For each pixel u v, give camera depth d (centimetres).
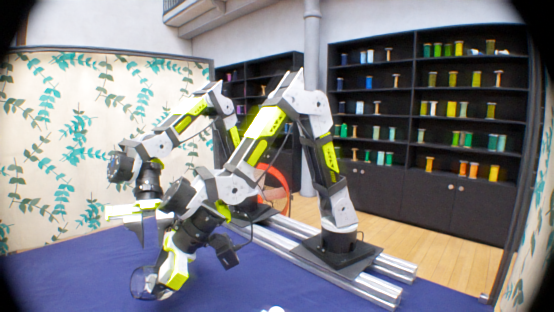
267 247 76.6
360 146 335.4
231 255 49.9
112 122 87.1
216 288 59.5
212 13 454.6
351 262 60.8
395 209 279.9
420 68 257.8
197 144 111.9
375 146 321.2
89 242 78.9
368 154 306.0
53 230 77.1
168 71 98.1
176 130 62.5
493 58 201.4
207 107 69.6
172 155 105.5
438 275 185.8
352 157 341.1
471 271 186.6
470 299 51.9
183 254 46.6
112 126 87.3
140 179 57.5
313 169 60.3
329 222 64.5
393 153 306.8
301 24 365.7
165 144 60.4
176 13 476.8
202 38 544.7
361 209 316.1
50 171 74.9
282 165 389.6
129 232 87.1
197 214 46.9
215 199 45.5
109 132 86.6
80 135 80.1
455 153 258.8
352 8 308.5
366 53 307.4
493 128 229.6
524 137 188.2
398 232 259.9
